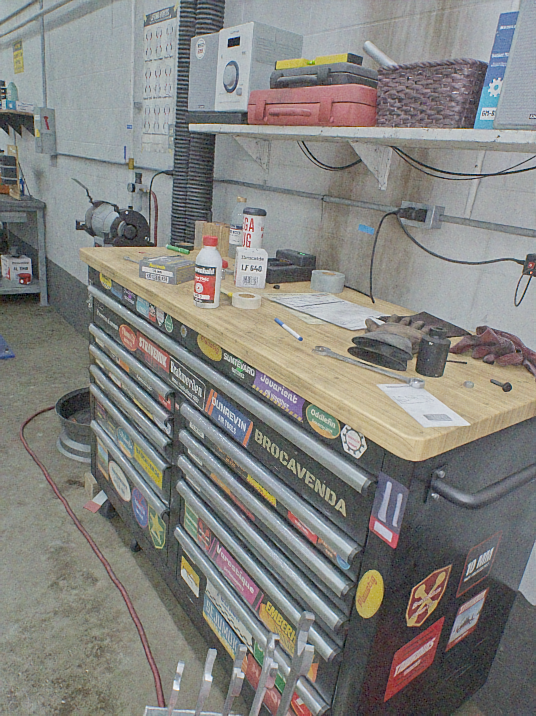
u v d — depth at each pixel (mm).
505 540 1096
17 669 1446
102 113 3128
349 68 1292
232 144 2093
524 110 938
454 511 892
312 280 1536
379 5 1446
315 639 970
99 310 1753
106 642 1555
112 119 3020
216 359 1169
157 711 635
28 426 2669
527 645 1334
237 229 1821
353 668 923
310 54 1682
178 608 1699
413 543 839
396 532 798
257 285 1471
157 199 2689
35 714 1339
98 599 1699
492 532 1034
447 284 1386
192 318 1173
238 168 2081
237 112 1663
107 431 1849
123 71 2819
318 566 935
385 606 857
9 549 1862
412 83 1135
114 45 2869
